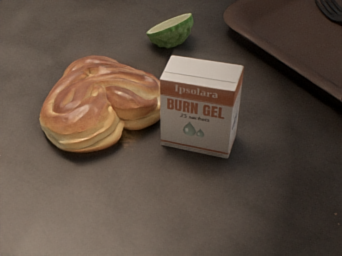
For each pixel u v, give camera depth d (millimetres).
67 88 683
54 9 889
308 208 578
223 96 579
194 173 631
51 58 808
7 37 859
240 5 785
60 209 627
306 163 616
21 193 651
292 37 752
